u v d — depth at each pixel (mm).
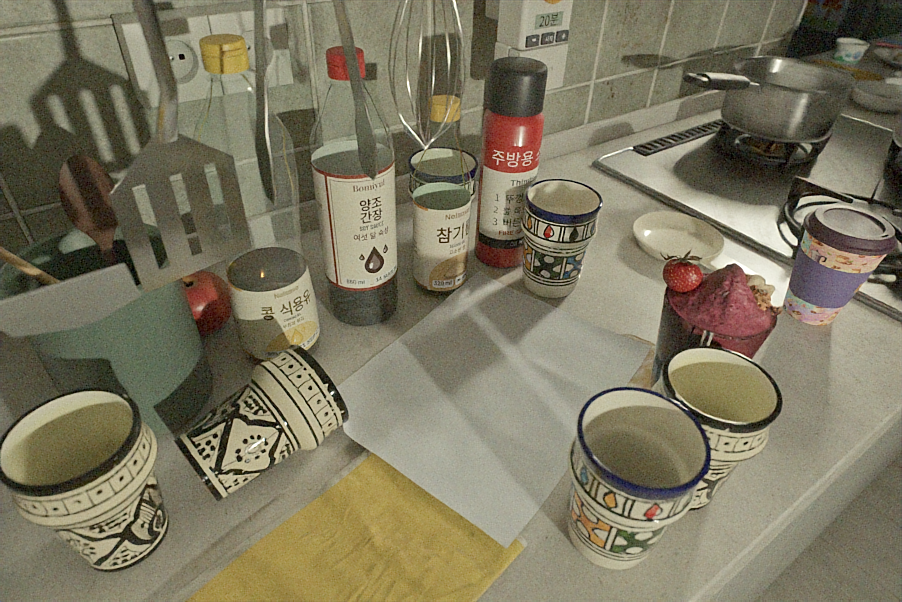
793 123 890
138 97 562
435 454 487
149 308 429
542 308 650
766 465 491
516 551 422
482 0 747
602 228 794
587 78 935
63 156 567
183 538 426
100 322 408
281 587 395
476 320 631
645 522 356
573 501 404
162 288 436
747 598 977
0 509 440
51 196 579
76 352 417
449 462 481
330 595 392
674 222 791
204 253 399
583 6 851
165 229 370
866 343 619
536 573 413
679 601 400
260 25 334
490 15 718
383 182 525
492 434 508
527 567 416
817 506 823
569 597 400
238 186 395
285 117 677
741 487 474
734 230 781
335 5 359
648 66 1008
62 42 520
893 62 1426
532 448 497
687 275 465
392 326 620
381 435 498
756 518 452
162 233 370
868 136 1064
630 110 1042
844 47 1456
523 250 661
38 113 537
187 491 457
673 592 405
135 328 426
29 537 424
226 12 548
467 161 702
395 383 554
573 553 425
